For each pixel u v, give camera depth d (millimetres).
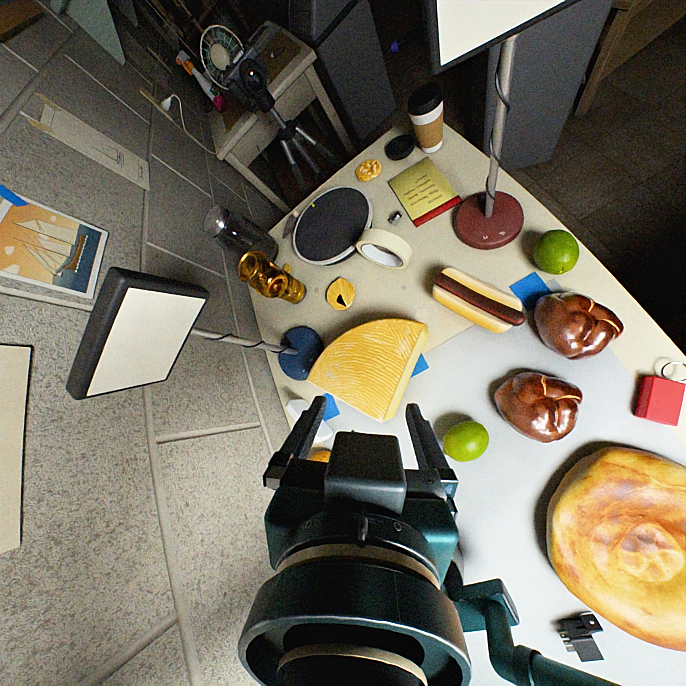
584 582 216
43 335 217
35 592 137
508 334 333
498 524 297
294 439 150
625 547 220
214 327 464
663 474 204
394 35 1573
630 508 213
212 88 927
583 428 272
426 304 399
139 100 605
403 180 449
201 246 549
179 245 481
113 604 166
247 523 311
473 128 1049
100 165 382
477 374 345
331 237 461
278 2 2551
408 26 1521
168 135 657
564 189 923
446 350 372
